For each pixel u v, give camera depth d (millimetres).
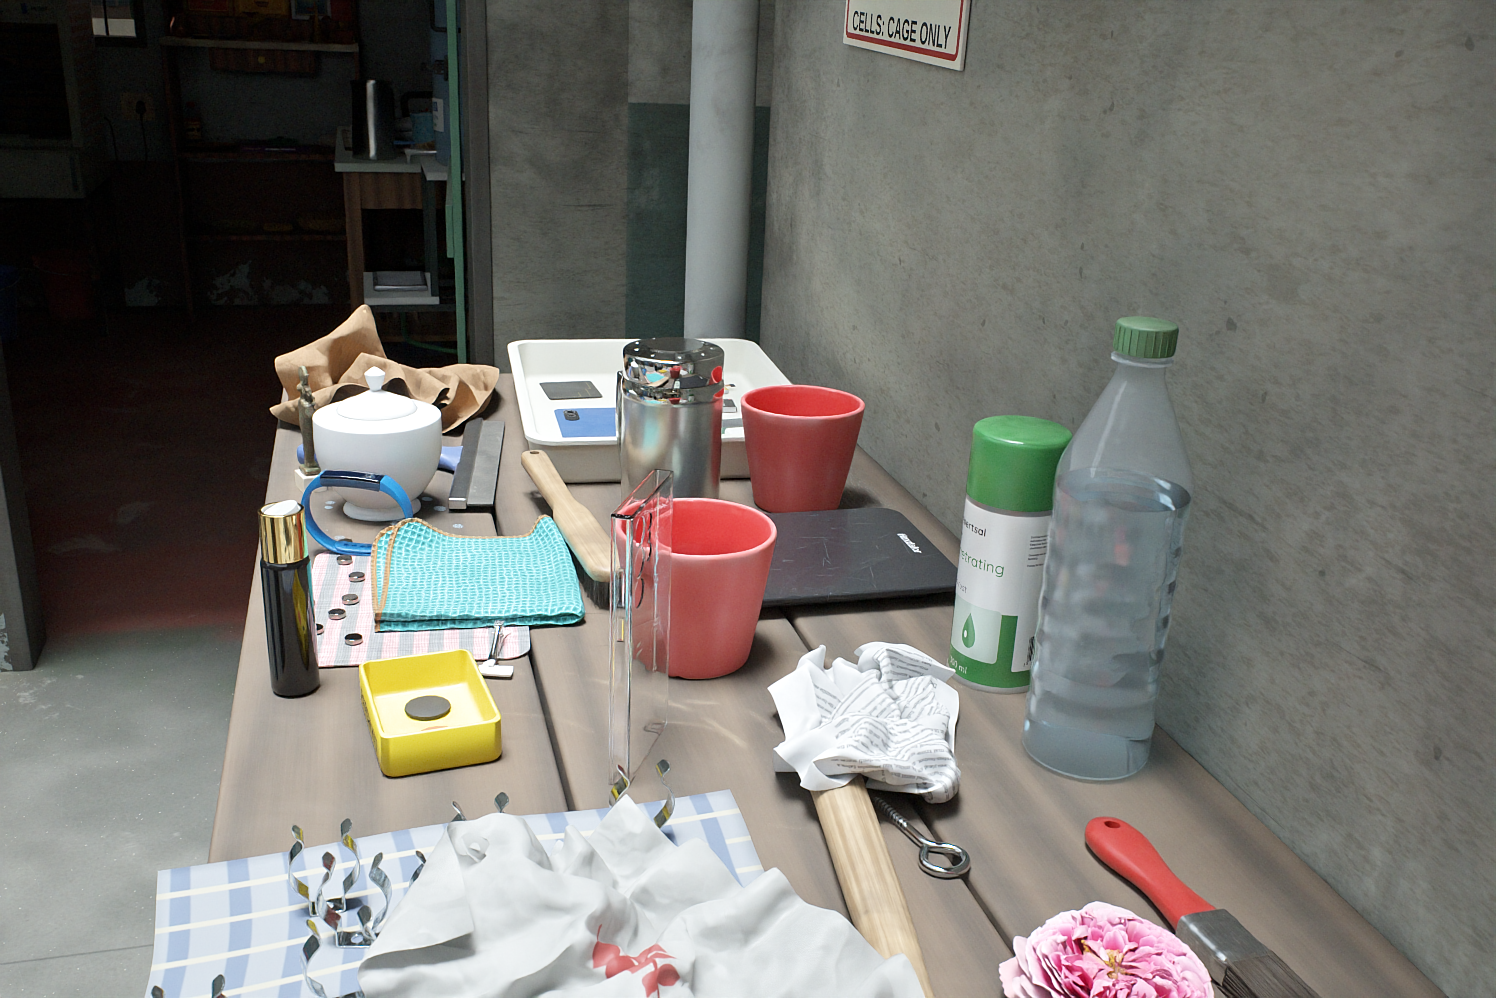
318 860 711
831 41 1444
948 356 1195
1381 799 699
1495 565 619
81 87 4664
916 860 738
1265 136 760
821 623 1009
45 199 4672
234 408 4159
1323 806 743
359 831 740
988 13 1084
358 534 1128
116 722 2419
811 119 1522
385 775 792
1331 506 724
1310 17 719
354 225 3910
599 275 2599
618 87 2486
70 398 4178
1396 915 693
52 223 5150
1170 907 689
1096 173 938
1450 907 657
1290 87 738
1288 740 769
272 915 669
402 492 1072
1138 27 878
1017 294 1062
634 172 2547
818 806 755
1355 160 693
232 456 3753
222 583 2982
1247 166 777
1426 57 643
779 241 1665
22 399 4147
